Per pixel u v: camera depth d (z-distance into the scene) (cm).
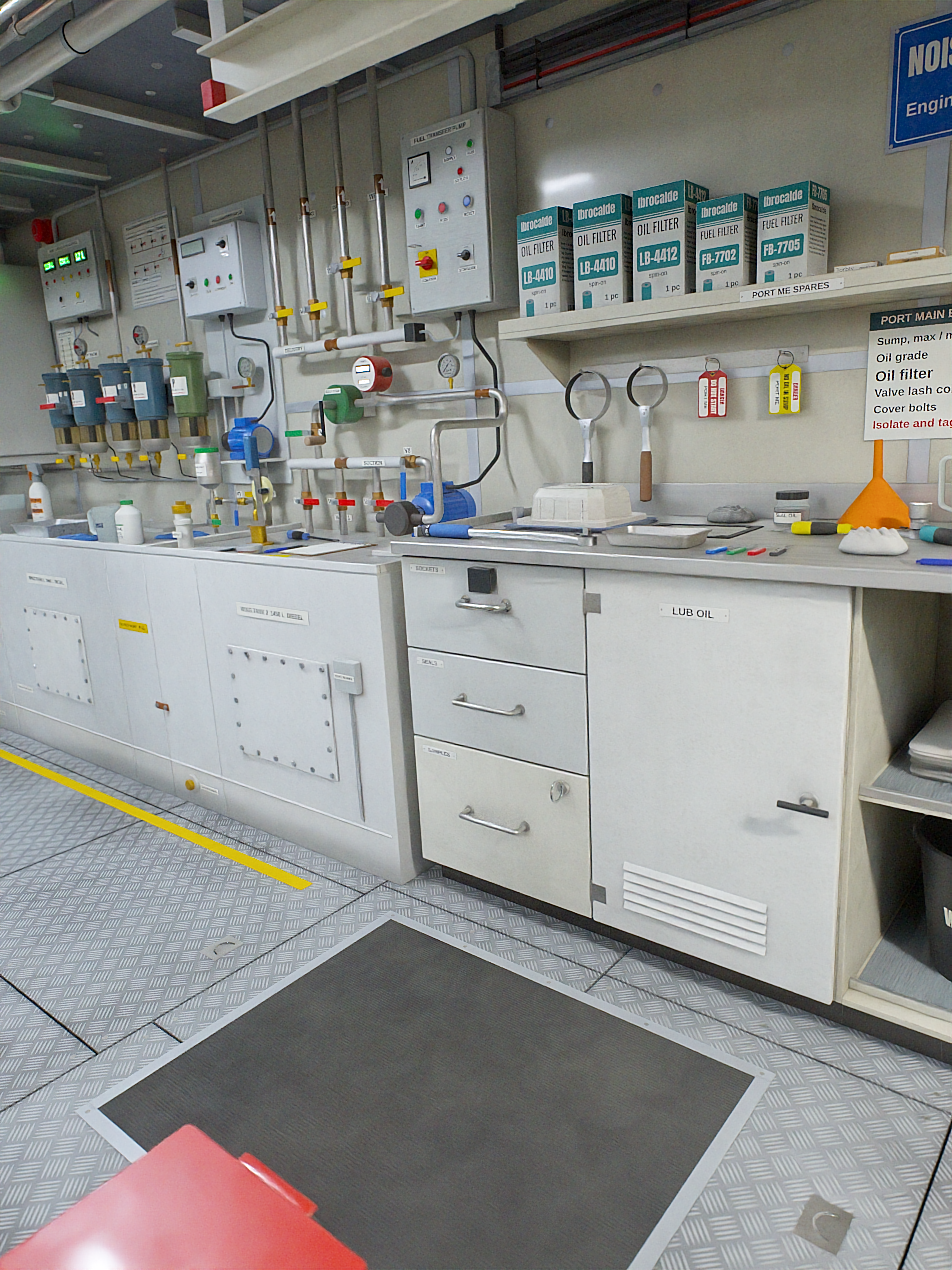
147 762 292.3
